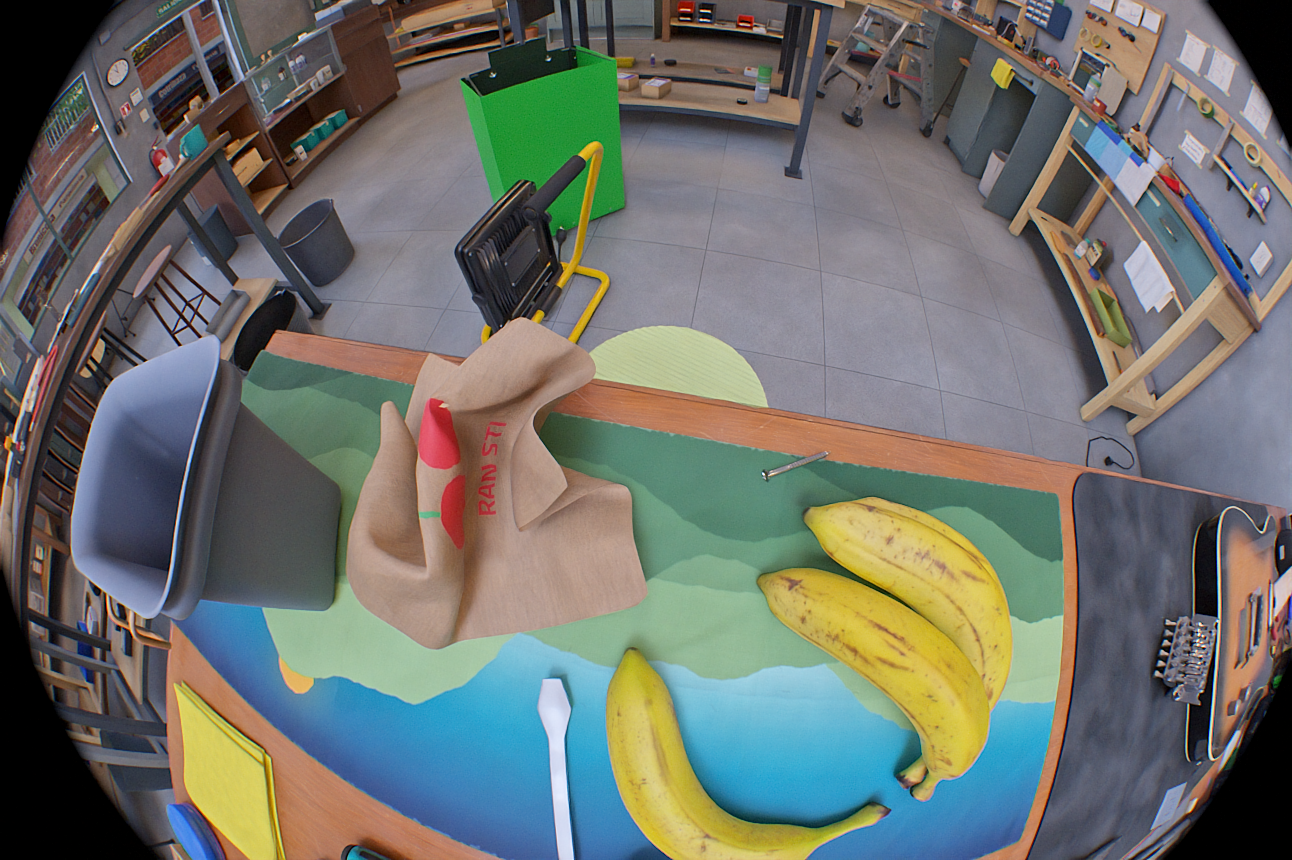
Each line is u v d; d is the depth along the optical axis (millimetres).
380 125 2225
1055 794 109
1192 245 479
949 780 142
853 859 124
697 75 1893
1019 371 1203
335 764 141
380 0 2441
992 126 1565
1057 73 1031
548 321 1262
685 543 223
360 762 146
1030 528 217
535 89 957
